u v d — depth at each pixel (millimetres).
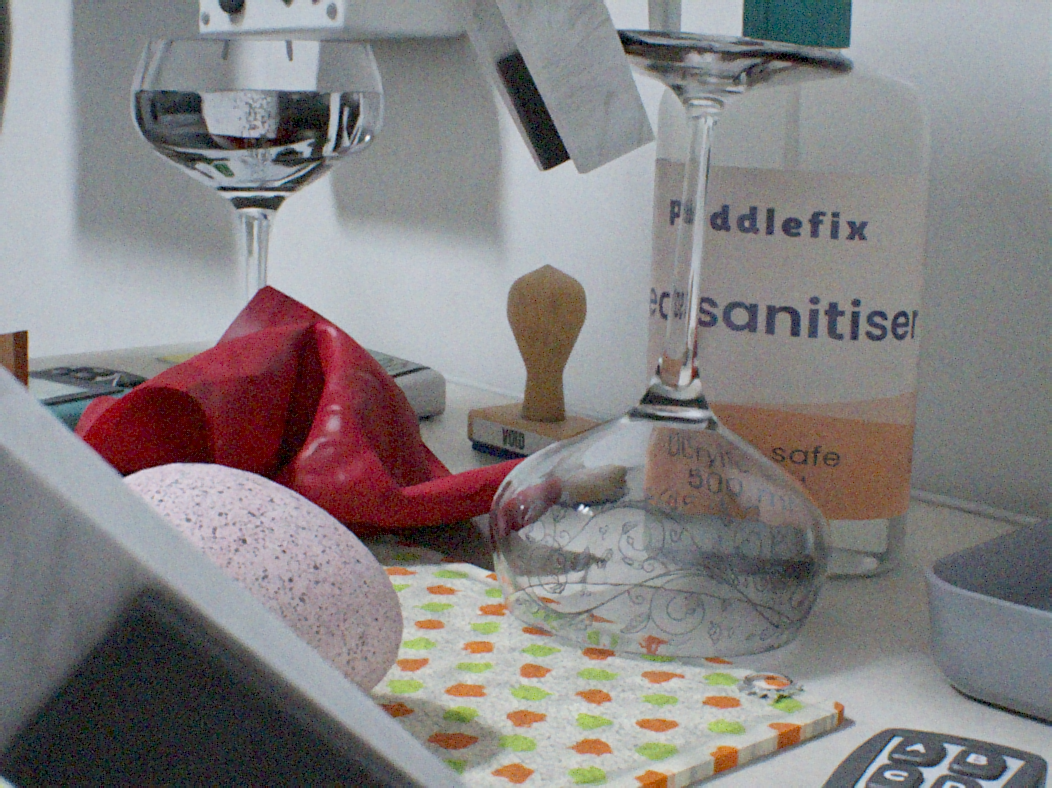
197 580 118
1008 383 566
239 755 115
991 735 363
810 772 343
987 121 561
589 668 393
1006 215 559
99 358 829
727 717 363
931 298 588
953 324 582
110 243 1096
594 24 382
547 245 749
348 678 325
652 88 687
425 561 478
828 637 431
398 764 119
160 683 113
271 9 773
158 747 115
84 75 1106
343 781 116
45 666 114
